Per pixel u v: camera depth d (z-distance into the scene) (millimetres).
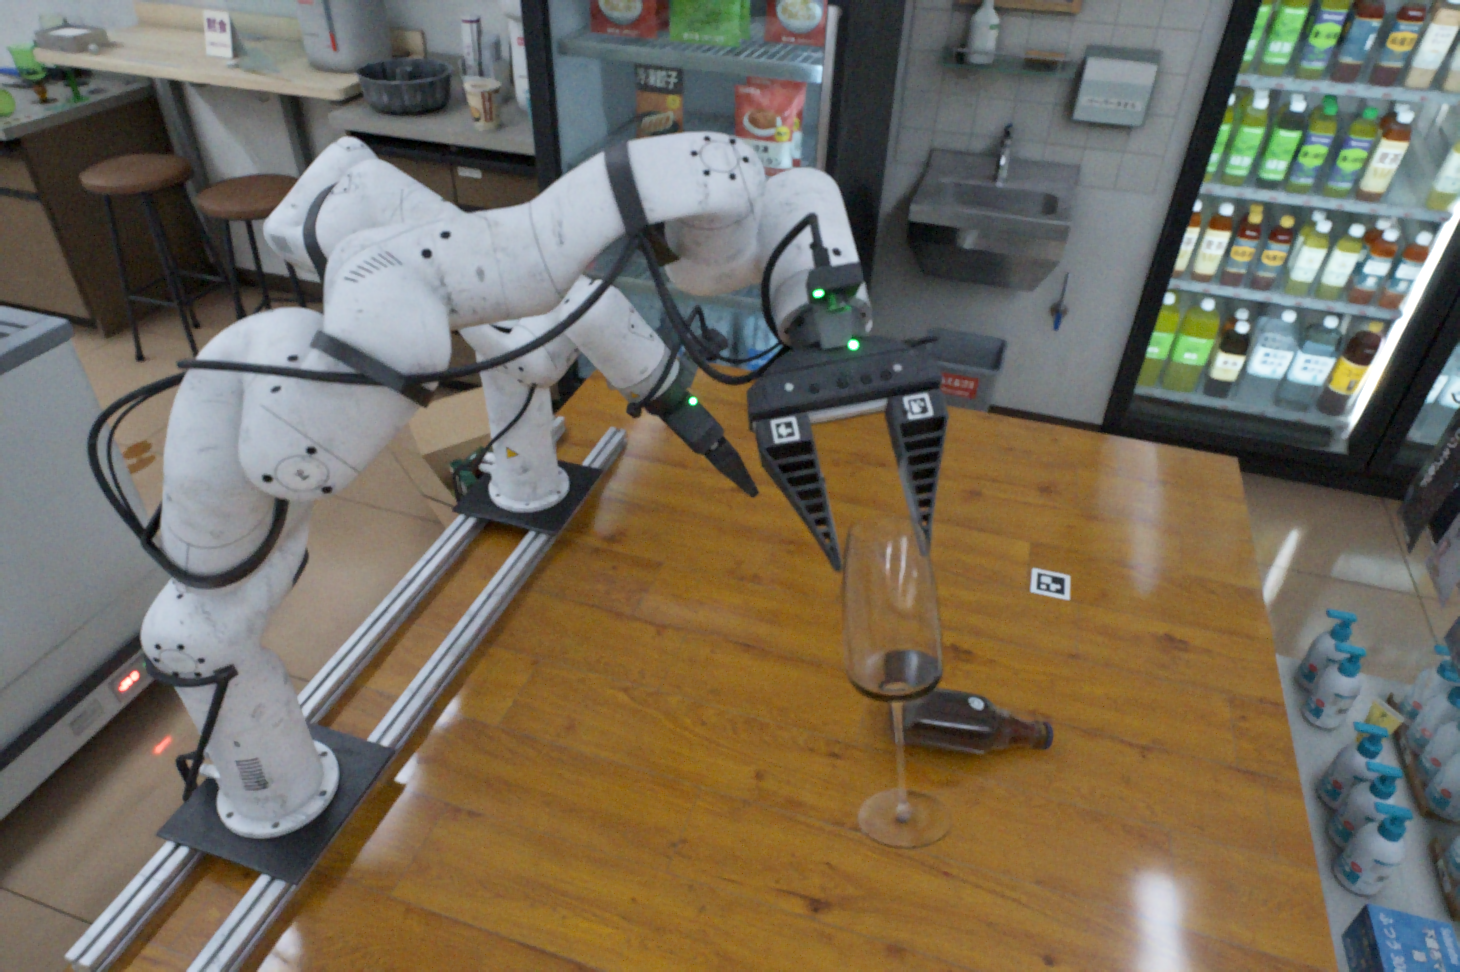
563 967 950
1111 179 2548
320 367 645
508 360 646
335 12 2673
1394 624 2381
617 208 678
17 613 1725
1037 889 1029
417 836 1063
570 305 1019
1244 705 1243
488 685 1241
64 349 1705
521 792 1112
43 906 1717
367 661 1262
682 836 1070
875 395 707
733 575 1424
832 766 1151
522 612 1351
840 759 1160
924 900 1015
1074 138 2520
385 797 1102
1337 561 2572
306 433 669
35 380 1666
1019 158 2592
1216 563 1471
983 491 1608
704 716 1208
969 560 1464
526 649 1294
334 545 2532
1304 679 1632
